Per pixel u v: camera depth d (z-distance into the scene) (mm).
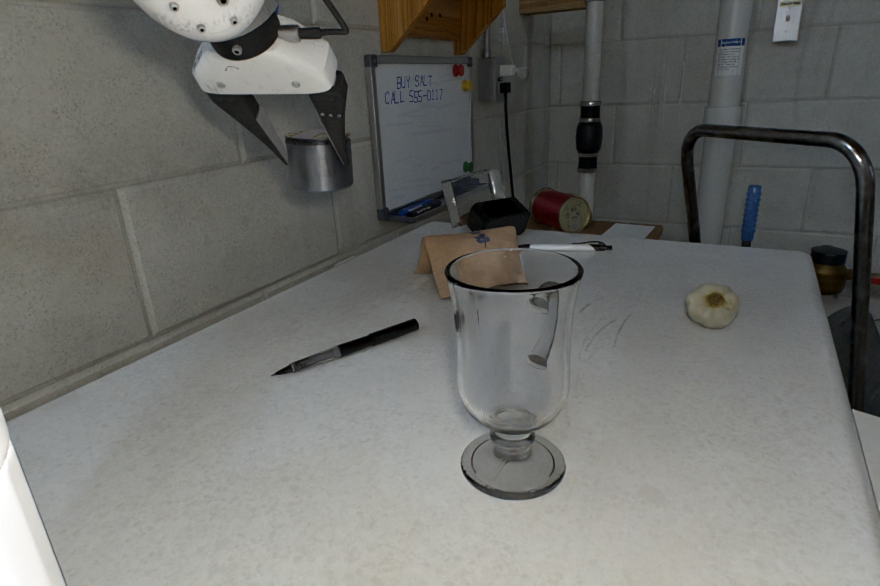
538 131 1970
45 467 395
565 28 1913
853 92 1607
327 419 436
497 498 345
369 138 1105
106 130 651
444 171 1366
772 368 478
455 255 673
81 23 612
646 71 1840
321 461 388
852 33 1565
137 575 303
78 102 620
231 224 828
